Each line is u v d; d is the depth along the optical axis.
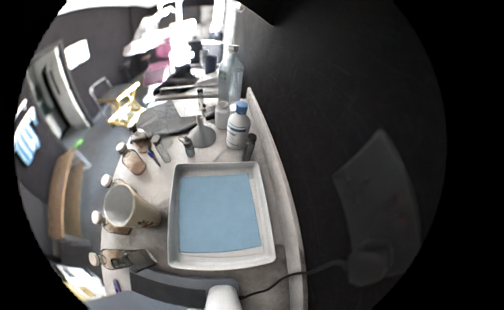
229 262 0.172
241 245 0.196
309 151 0.176
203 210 0.240
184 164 0.284
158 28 2.628
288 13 0.147
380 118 0.056
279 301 0.100
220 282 0.132
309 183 0.172
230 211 0.244
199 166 0.294
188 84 0.613
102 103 1.806
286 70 0.220
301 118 0.194
